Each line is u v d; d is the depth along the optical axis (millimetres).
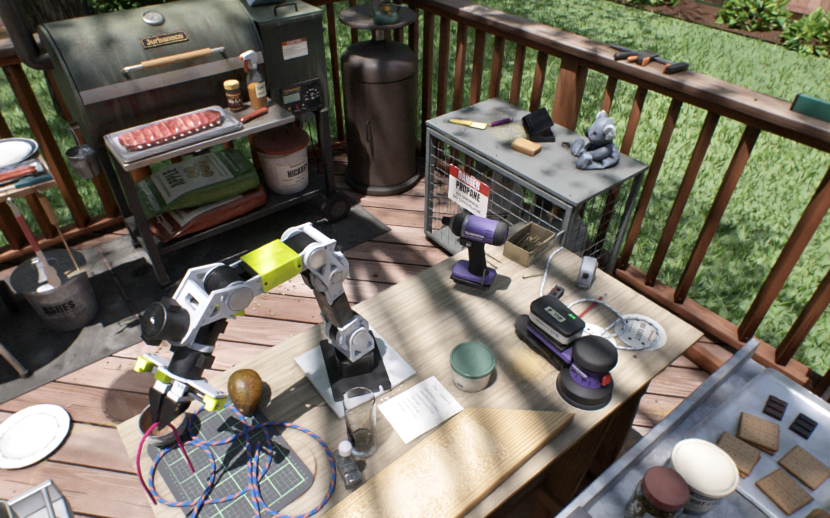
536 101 2628
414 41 3179
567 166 2194
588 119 5479
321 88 2637
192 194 2552
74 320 2390
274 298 2589
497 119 2522
